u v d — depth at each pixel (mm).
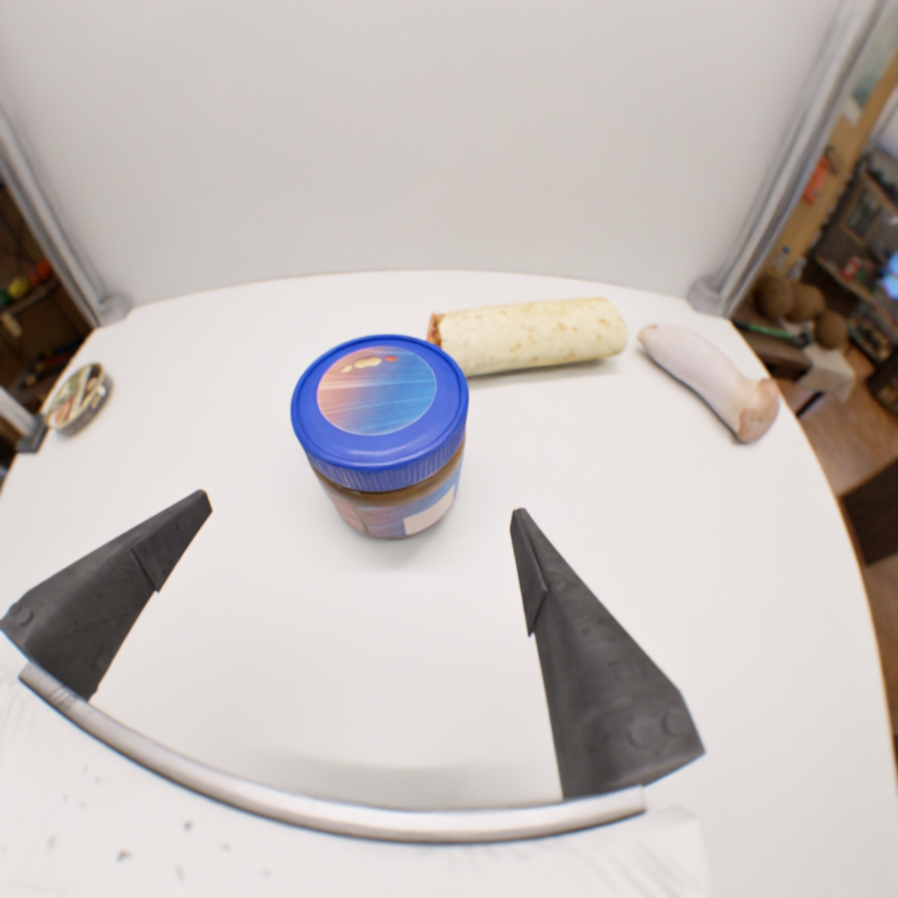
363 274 390
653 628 180
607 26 134
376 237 357
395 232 353
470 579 200
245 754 133
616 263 380
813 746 104
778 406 227
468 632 183
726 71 132
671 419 277
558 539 215
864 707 103
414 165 284
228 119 206
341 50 169
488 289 375
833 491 1226
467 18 147
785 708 130
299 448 248
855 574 179
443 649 177
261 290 376
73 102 110
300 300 359
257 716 147
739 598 185
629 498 232
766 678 148
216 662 162
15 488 206
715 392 263
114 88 123
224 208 294
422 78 203
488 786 133
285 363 299
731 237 311
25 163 124
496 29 155
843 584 176
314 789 127
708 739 133
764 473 247
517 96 216
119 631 57
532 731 150
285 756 136
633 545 212
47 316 786
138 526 73
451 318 260
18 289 448
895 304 1692
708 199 275
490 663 173
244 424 260
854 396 1806
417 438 136
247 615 180
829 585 179
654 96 187
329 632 179
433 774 137
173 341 325
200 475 232
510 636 182
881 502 885
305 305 353
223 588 188
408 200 319
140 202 252
